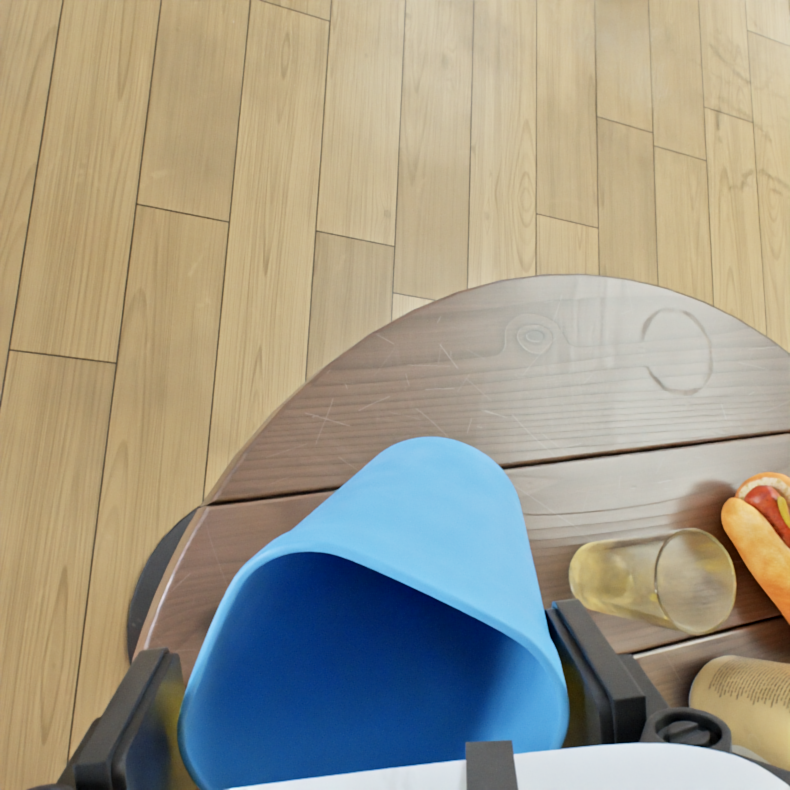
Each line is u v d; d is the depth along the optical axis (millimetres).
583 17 2044
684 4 2202
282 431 448
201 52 1613
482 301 516
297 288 1596
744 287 2083
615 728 121
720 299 2041
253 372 1528
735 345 595
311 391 459
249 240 1576
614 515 524
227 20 1650
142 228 1498
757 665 487
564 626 148
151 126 1543
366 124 1732
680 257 2015
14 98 1453
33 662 1294
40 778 1267
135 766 124
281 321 1570
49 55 1492
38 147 1453
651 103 2079
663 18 2158
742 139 2188
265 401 1526
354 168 1699
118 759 120
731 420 579
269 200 1609
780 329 2104
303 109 1679
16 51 1470
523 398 514
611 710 122
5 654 1280
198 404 1476
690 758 87
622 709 120
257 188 1604
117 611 1356
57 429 1374
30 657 1293
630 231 1967
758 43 2292
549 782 85
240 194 1587
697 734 114
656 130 2068
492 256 1793
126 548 1381
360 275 1656
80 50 1517
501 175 1846
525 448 507
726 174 2137
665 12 2166
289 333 1571
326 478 453
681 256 2017
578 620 147
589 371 538
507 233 1822
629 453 541
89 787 118
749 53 2268
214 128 1593
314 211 1643
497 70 1901
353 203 1682
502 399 508
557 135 1935
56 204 1446
